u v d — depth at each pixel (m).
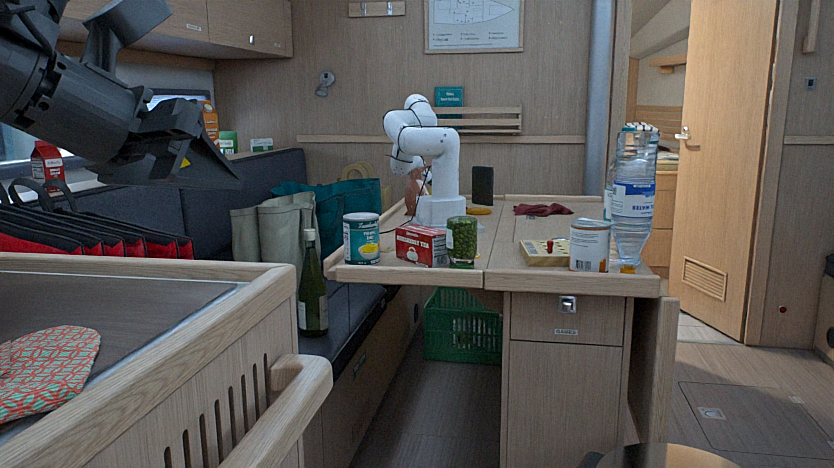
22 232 0.845
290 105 2.949
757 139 2.641
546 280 1.303
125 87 0.428
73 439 0.352
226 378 0.538
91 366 0.457
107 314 0.574
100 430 0.374
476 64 2.752
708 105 2.954
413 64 2.803
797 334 2.741
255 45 2.494
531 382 1.420
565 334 1.382
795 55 2.516
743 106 2.717
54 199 1.419
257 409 0.608
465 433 2.079
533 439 1.449
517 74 2.729
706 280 3.026
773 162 2.602
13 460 0.313
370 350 2.067
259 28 2.525
